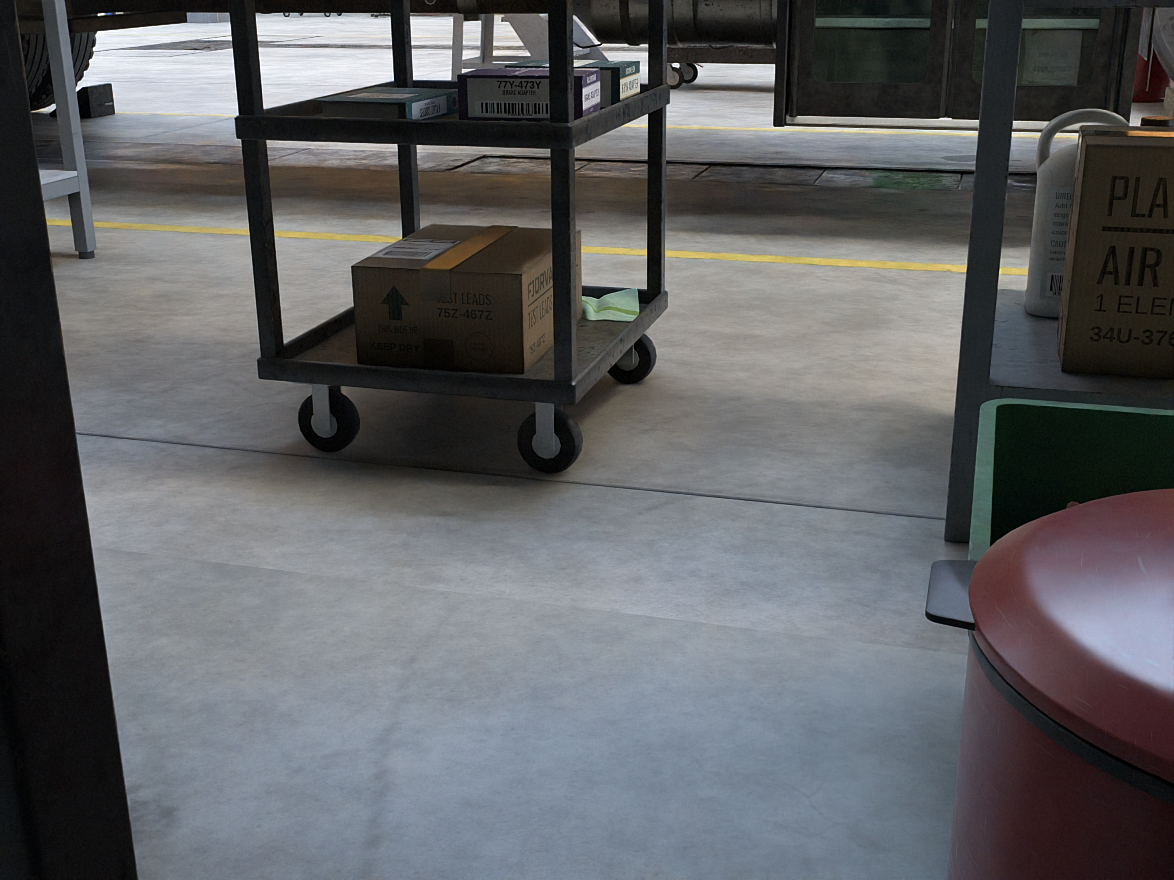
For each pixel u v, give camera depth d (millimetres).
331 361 2222
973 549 1019
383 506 2004
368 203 4399
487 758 1378
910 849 1232
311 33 13432
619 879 1197
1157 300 1765
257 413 2413
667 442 2250
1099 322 1794
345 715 1458
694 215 4145
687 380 2570
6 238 315
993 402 1345
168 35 13359
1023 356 1900
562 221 1938
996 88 1663
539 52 7761
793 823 1271
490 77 2134
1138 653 609
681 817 1281
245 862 1224
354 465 2164
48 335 332
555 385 2016
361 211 4265
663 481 2086
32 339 327
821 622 1647
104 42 12421
